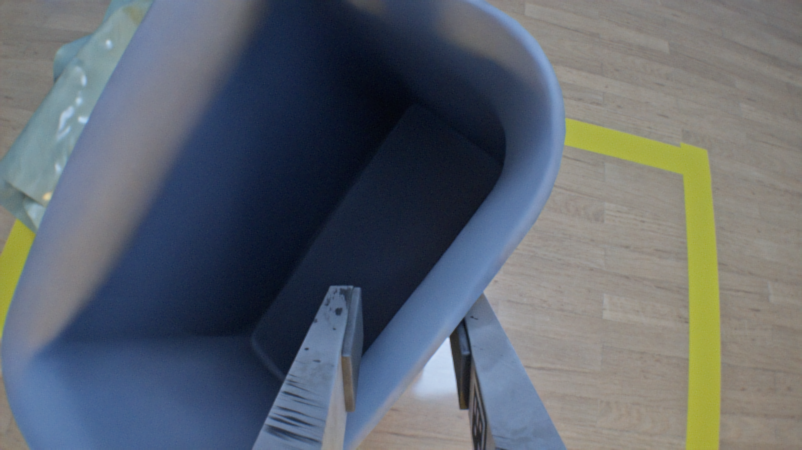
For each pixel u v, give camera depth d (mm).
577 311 435
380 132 261
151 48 155
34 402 180
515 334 421
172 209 194
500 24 108
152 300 216
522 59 107
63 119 409
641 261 461
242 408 245
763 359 428
